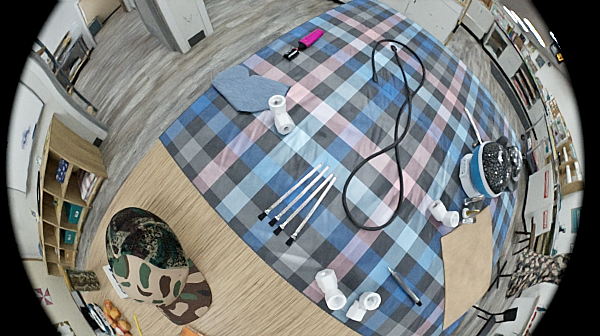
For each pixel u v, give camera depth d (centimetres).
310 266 32.8
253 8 158.8
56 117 47.8
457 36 167.3
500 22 194.2
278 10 157.0
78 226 91.3
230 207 35.3
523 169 118.0
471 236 32.9
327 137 39.0
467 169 35.0
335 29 48.0
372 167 37.5
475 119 41.7
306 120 39.9
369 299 28.7
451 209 35.2
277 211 35.3
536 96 81.6
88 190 97.4
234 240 33.9
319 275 30.4
